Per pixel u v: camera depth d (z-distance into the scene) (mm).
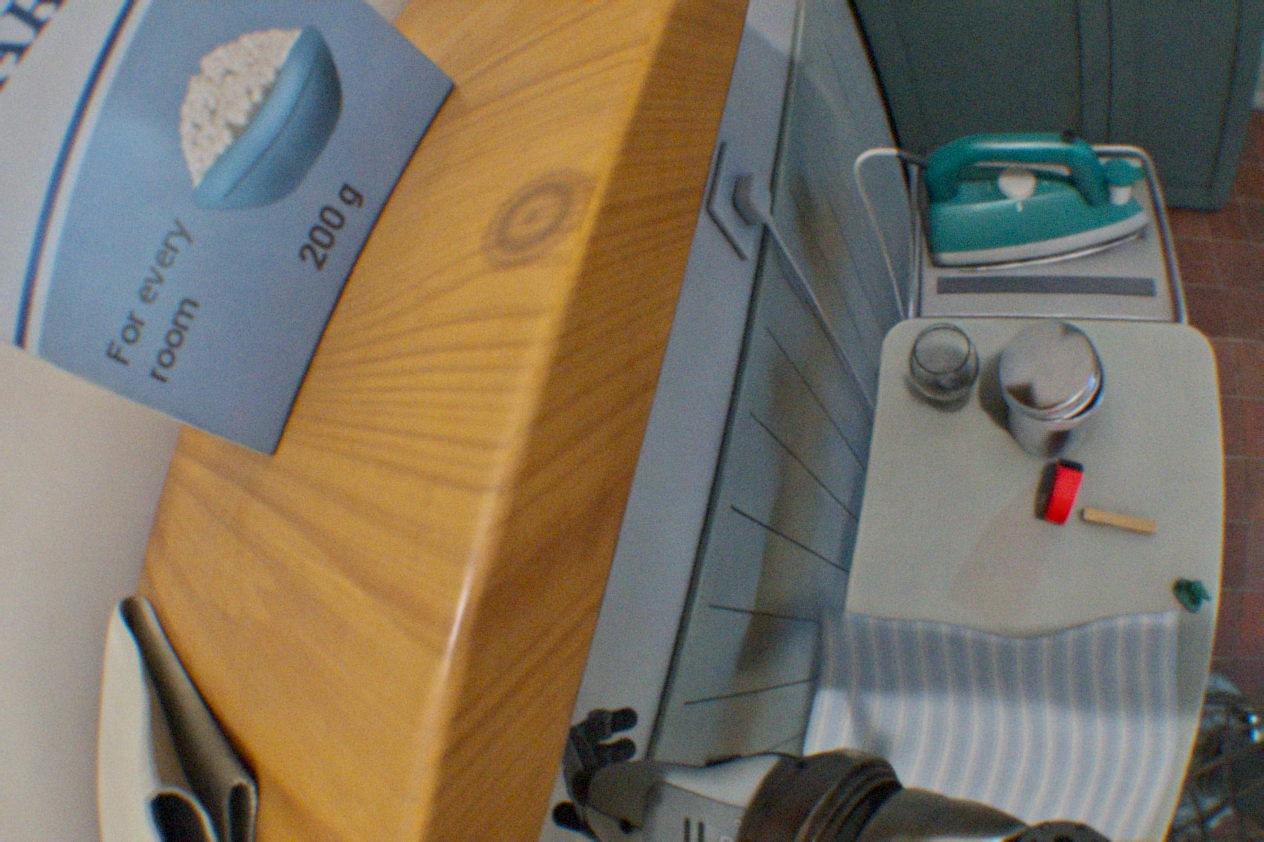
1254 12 421
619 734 413
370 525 71
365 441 80
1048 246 497
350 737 60
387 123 107
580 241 69
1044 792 342
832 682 492
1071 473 383
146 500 162
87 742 129
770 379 595
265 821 65
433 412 72
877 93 1113
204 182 80
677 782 171
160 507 156
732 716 579
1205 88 672
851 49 928
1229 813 465
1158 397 396
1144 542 369
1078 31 762
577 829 216
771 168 600
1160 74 726
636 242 77
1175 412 381
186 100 74
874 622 492
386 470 74
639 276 78
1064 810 324
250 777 71
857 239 904
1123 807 290
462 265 81
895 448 542
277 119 88
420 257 91
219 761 69
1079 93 898
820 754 153
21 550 119
